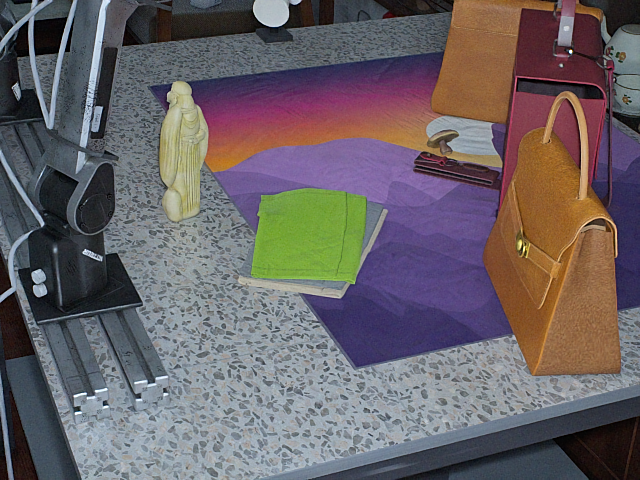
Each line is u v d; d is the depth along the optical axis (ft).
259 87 7.054
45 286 4.589
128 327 4.571
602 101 5.036
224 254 5.306
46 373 4.473
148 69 7.254
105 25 4.256
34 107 6.303
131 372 4.276
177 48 7.594
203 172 6.028
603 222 4.384
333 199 5.684
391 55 7.618
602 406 4.576
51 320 4.529
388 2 10.329
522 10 5.847
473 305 4.997
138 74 7.176
